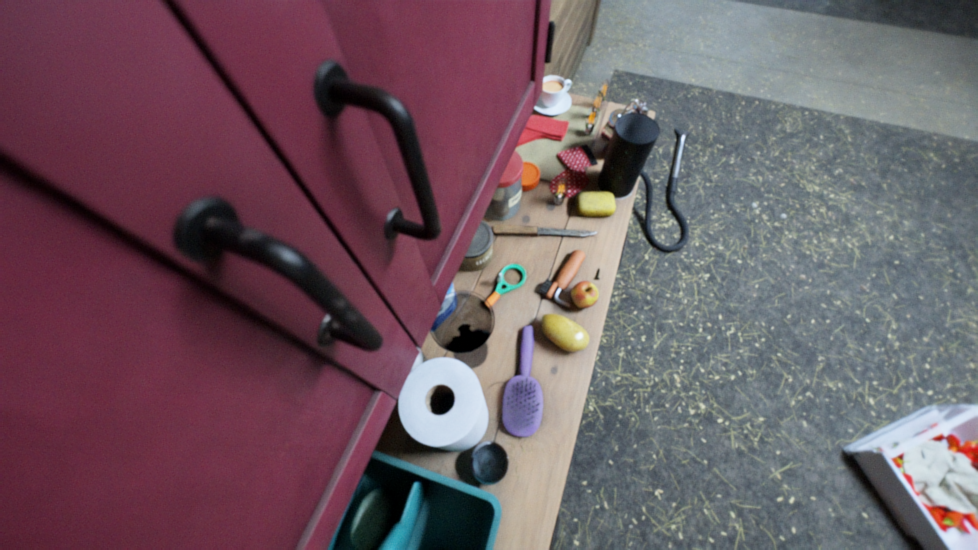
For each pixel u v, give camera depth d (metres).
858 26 2.874
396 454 0.730
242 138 0.139
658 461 1.500
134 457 0.144
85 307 0.114
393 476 0.709
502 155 0.505
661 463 1.496
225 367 0.173
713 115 2.444
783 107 2.464
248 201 0.150
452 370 0.578
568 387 0.783
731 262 1.922
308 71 0.158
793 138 2.328
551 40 0.550
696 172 2.216
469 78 0.340
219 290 0.153
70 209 0.104
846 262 1.906
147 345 0.136
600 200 0.972
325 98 0.169
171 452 0.159
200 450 0.173
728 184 2.167
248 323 0.178
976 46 2.721
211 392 0.169
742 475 1.470
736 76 2.626
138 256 0.124
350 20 0.182
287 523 0.269
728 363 1.678
